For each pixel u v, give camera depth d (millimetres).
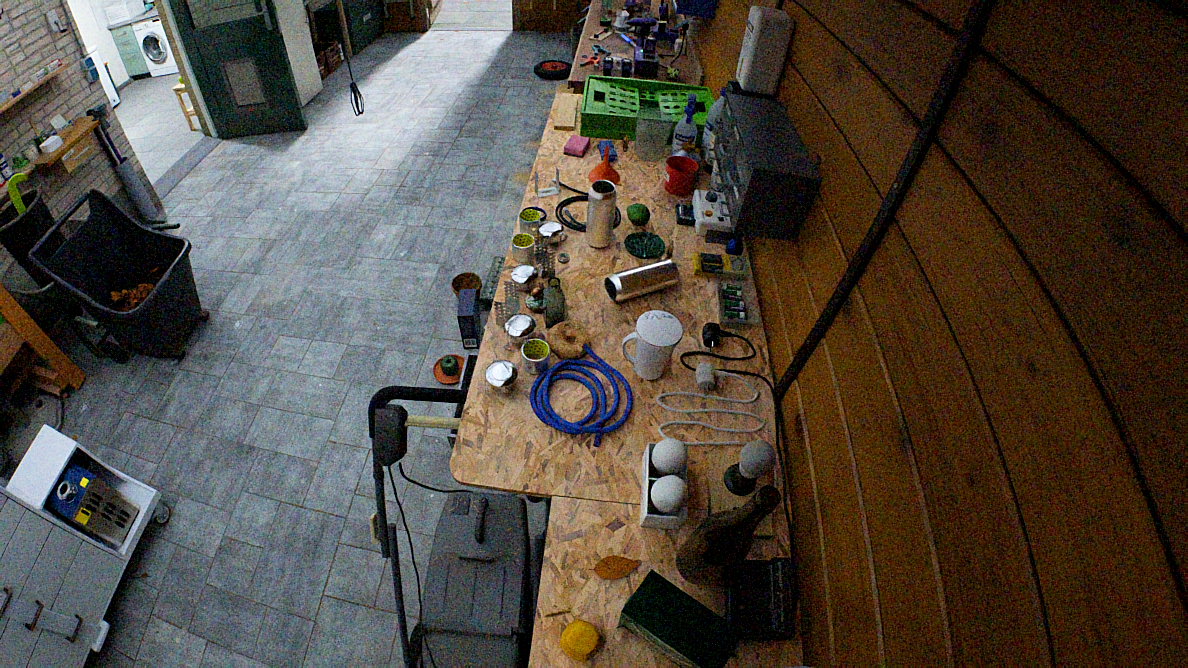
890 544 504
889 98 588
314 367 2120
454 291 2288
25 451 1610
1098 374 252
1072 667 207
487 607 1202
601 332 1046
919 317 518
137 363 2083
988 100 384
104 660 1175
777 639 634
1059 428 287
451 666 1145
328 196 3003
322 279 2494
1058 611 240
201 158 3435
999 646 290
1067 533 255
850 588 567
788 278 970
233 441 1849
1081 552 236
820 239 826
